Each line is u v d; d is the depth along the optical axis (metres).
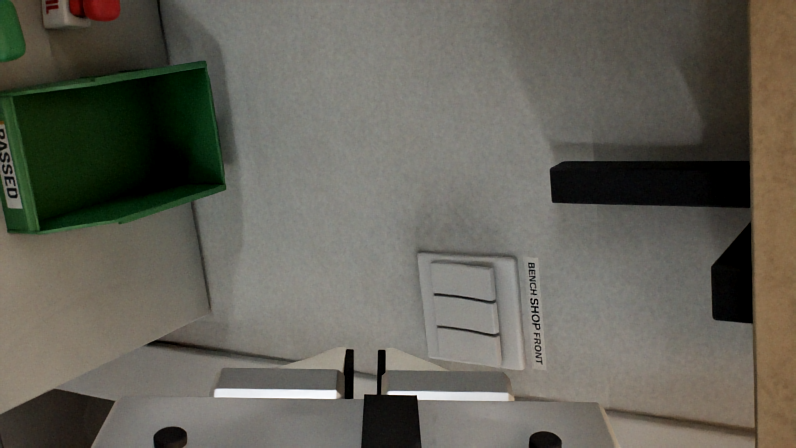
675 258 0.623
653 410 0.662
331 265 0.787
